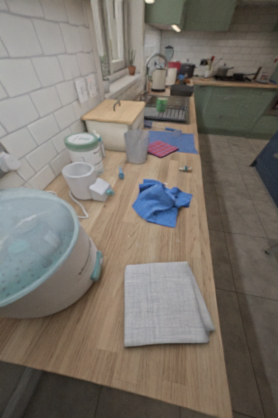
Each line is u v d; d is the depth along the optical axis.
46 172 0.604
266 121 2.784
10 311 0.215
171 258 0.430
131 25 1.470
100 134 0.774
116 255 0.430
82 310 0.342
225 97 2.607
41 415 0.777
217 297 1.134
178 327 0.319
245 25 2.342
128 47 1.585
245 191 1.976
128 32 1.506
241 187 2.030
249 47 2.496
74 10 0.604
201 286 0.383
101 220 0.513
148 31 1.703
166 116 1.259
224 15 2.122
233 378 0.872
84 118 0.720
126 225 0.502
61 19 0.552
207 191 1.954
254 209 1.761
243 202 1.835
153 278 0.382
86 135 0.601
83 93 0.722
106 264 0.412
